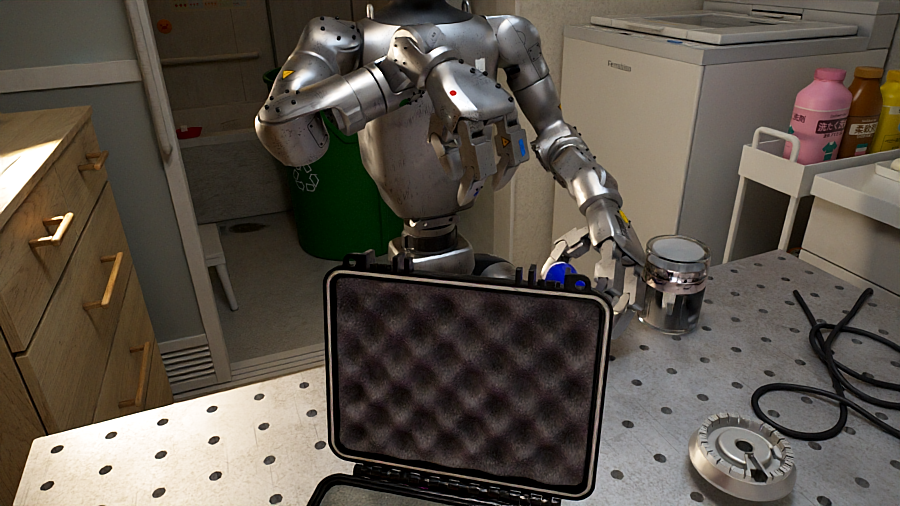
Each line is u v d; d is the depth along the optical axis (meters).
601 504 0.530
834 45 1.335
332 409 0.478
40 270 0.856
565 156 0.791
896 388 0.655
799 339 0.749
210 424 0.632
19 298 0.766
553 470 0.451
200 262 1.634
